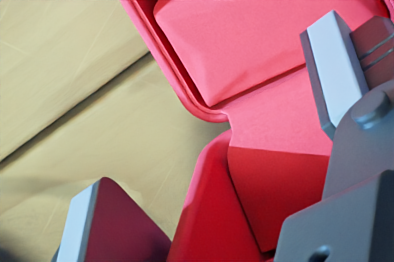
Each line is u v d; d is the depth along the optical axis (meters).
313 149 0.192
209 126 0.224
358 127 0.118
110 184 0.172
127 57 0.221
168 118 0.225
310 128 0.192
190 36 0.197
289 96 0.195
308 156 0.193
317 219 0.098
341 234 0.093
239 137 0.198
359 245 0.089
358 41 0.150
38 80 0.228
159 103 0.224
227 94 0.202
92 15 0.218
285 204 0.195
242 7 0.192
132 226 0.169
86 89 0.226
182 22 0.196
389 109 0.116
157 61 0.201
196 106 0.204
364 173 0.109
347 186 0.109
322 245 0.093
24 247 0.248
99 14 0.218
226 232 0.186
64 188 0.238
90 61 0.223
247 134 0.197
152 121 0.226
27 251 0.248
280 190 0.195
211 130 0.224
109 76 0.224
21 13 0.222
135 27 0.218
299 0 0.190
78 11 0.219
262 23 0.193
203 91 0.202
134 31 0.218
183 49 0.199
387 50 0.140
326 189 0.112
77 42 0.222
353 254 0.089
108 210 0.165
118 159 0.232
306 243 0.096
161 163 0.230
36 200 0.241
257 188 0.197
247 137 0.198
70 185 0.237
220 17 0.194
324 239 0.094
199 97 0.205
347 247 0.090
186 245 0.168
